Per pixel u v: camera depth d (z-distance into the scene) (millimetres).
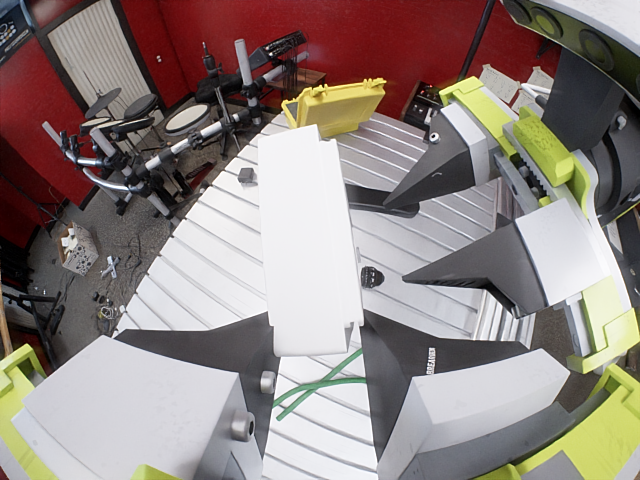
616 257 645
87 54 776
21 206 906
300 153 76
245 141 1718
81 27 563
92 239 1306
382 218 528
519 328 374
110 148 580
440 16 690
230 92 1338
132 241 1325
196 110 967
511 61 675
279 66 870
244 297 433
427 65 966
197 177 1553
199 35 1305
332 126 533
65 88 771
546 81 623
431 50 879
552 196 67
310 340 64
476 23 623
